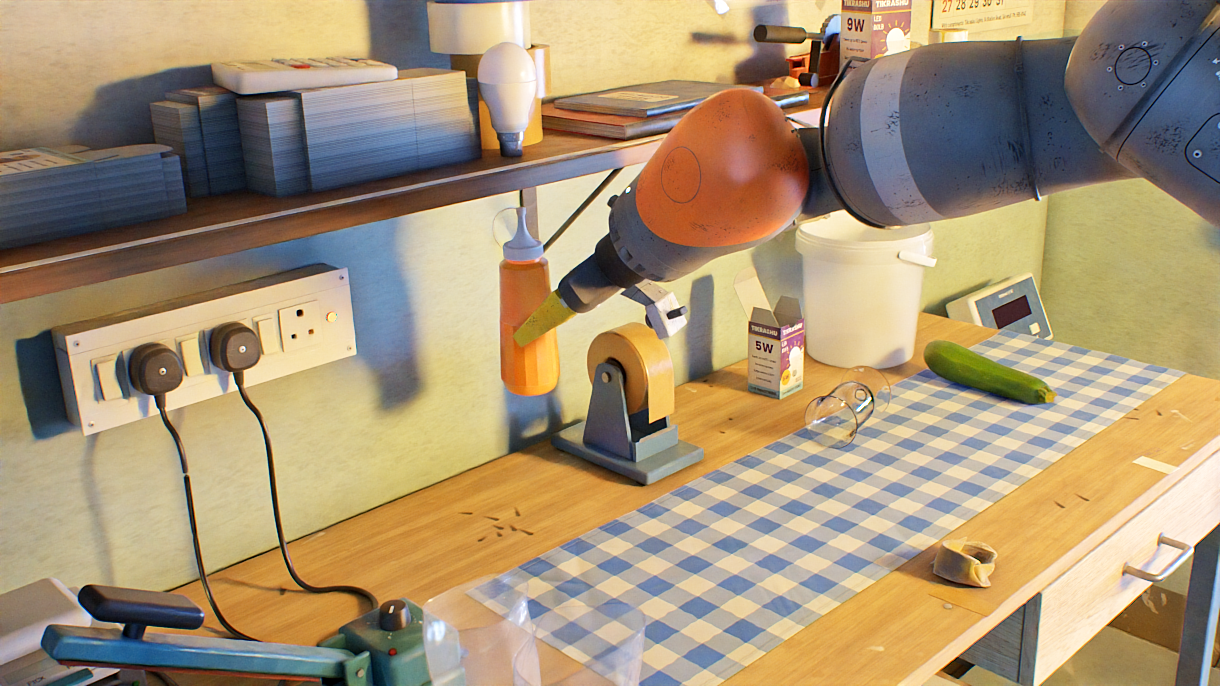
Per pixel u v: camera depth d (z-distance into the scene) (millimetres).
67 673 930
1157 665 2225
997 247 2268
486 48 1194
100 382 1064
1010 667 1282
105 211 940
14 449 1072
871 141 905
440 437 1414
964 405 1580
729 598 1151
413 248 1329
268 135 1019
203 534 1222
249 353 1134
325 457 1306
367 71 1070
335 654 932
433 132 1130
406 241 1320
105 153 957
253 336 1133
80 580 1141
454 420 1423
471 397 1434
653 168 1069
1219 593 1671
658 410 1397
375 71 1073
